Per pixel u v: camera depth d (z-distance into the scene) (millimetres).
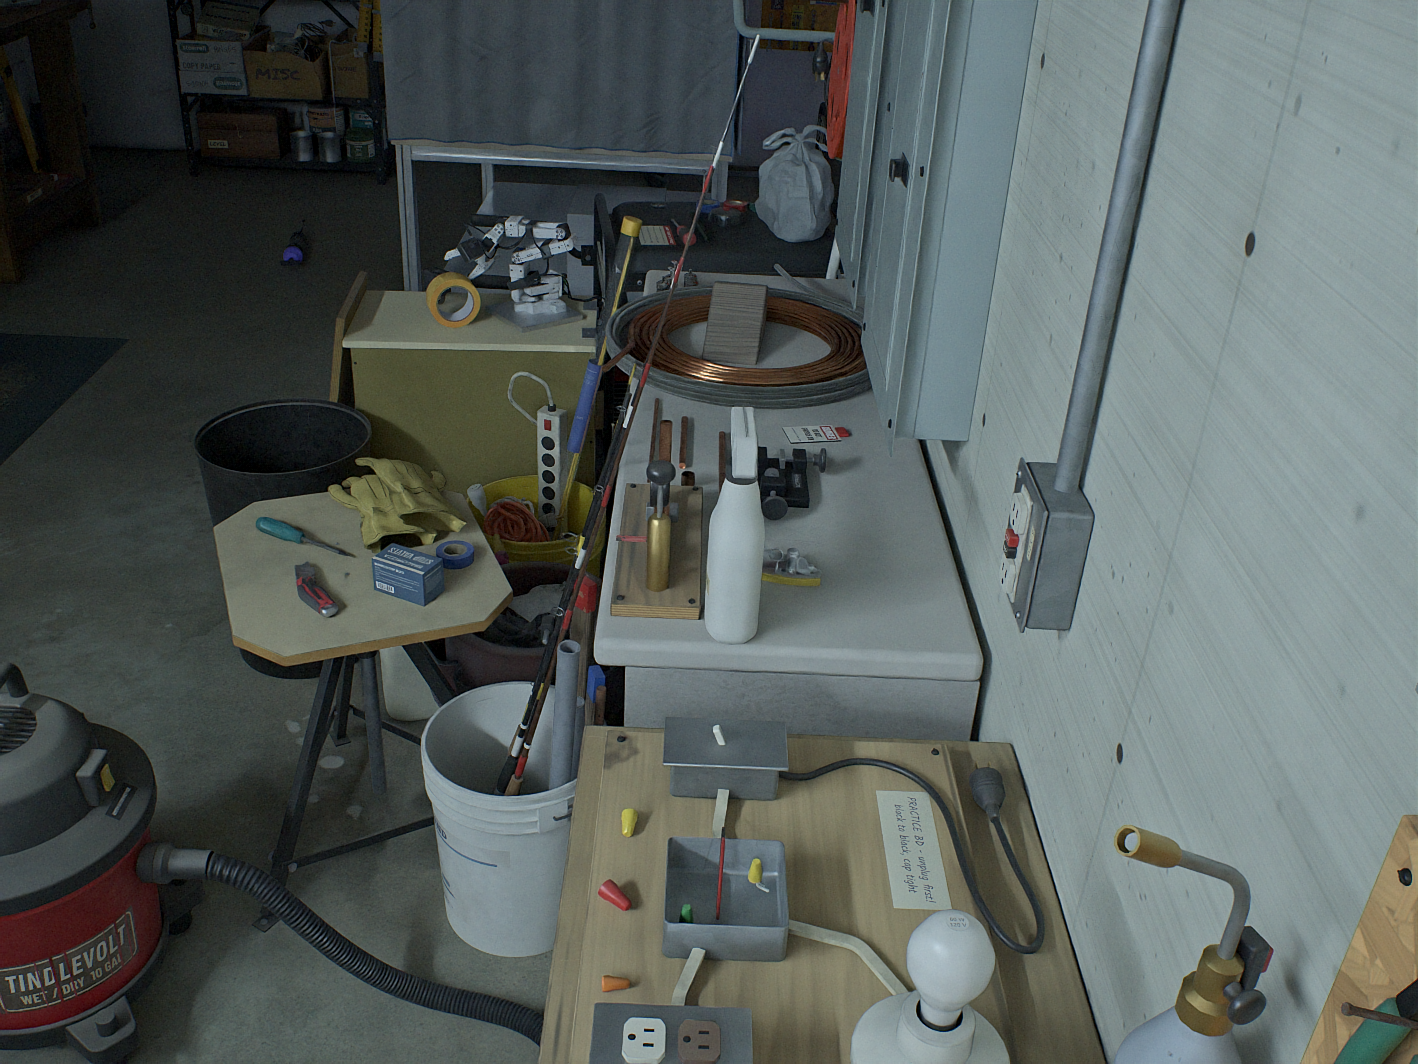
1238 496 832
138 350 4360
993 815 1234
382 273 5117
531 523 2727
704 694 1474
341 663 2223
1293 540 753
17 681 1900
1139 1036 743
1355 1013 538
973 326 1569
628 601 1473
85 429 3843
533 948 2220
